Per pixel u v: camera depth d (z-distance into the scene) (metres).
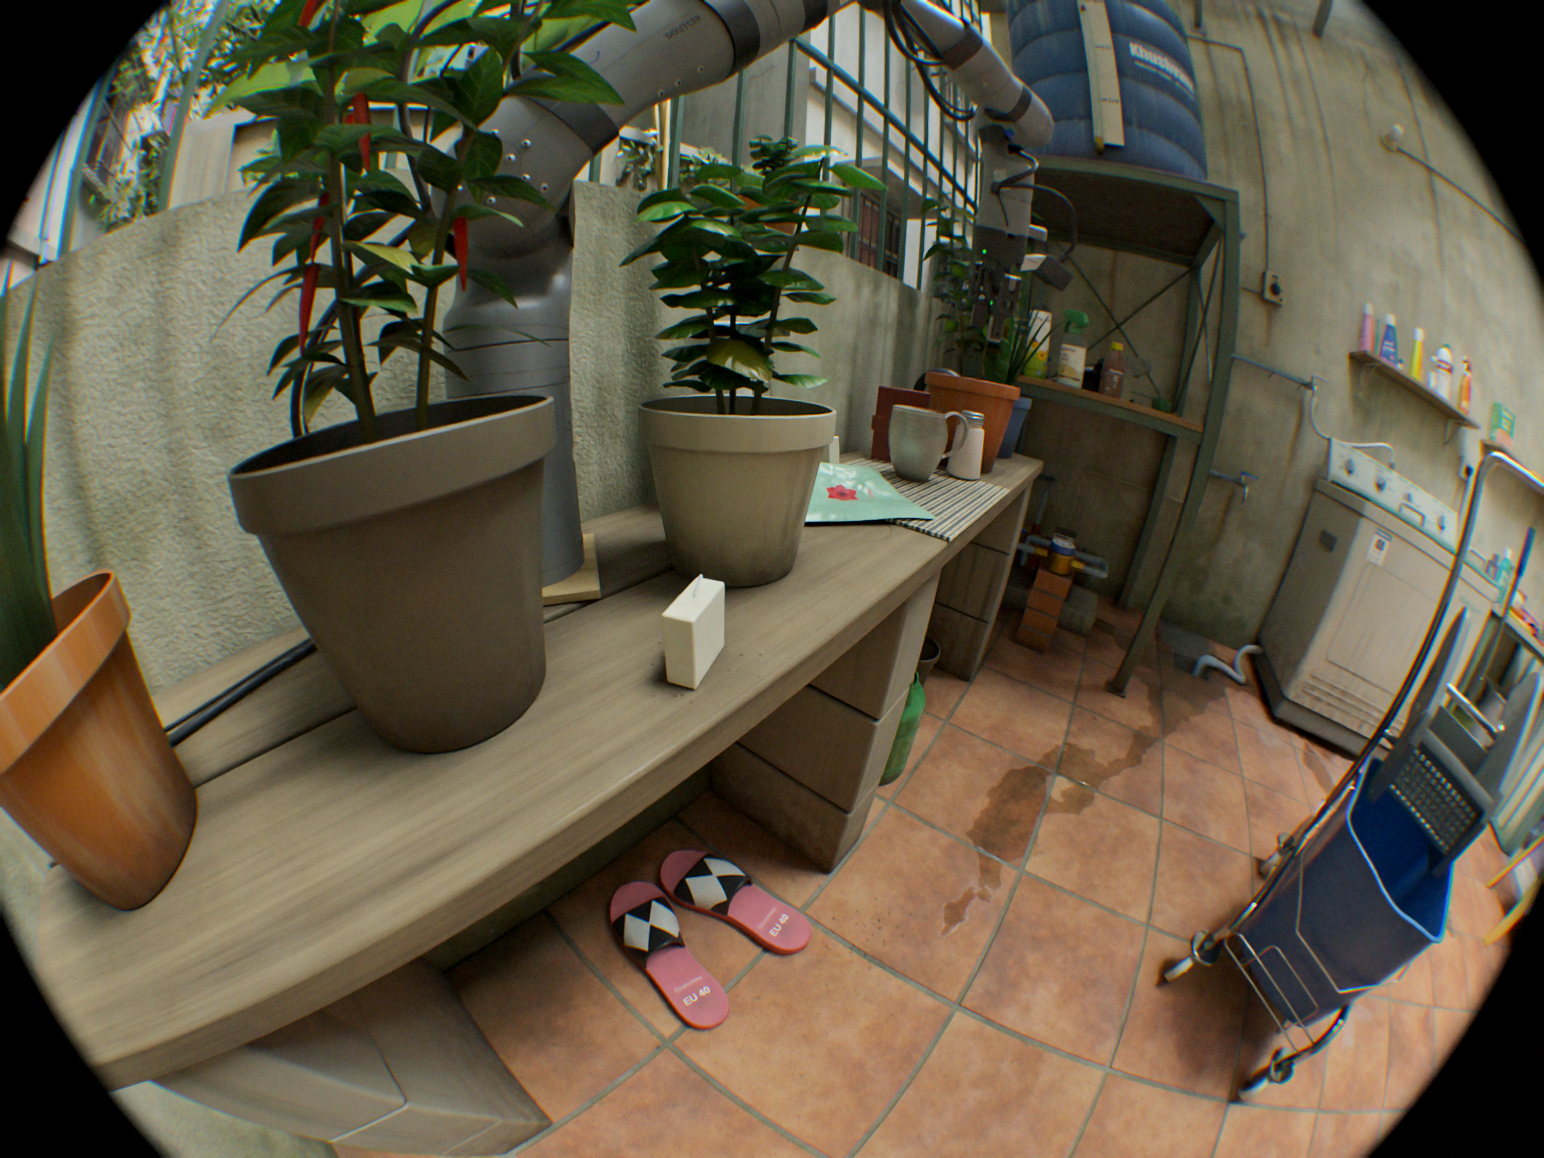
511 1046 0.377
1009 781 0.883
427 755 0.184
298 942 0.082
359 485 0.110
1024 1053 0.382
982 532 1.052
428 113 0.142
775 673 0.267
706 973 0.519
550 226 0.232
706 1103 0.354
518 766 0.190
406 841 0.141
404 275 0.122
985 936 0.579
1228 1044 0.241
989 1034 0.424
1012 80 0.283
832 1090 0.375
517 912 0.555
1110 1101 0.260
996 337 0.559
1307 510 0.974
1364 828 0.276
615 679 0.253
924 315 0.933
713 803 0.838
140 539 0.128
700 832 0.776
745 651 0.284
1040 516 1.485
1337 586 0.690
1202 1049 0.262
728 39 0.171
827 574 0.384
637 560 0.390
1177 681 1.167
